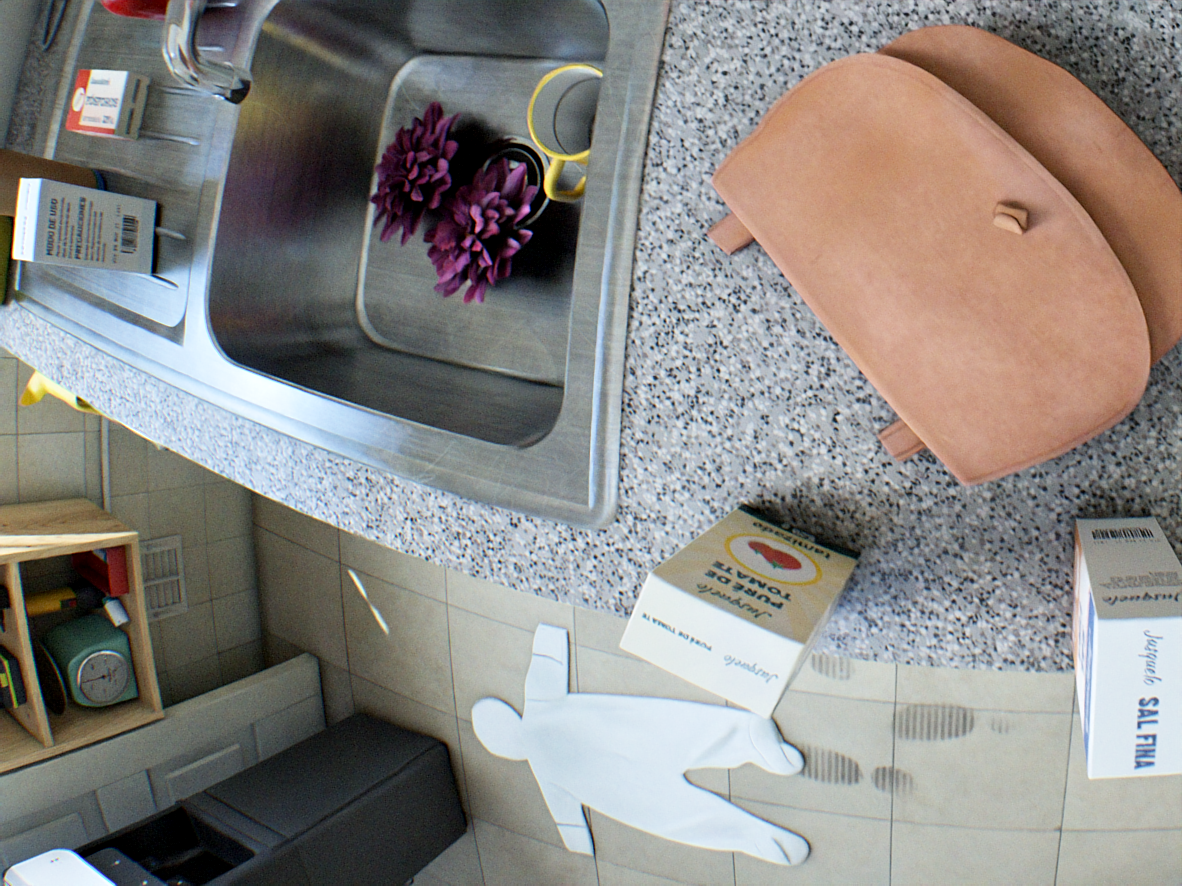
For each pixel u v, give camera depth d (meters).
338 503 0.386
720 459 0.399
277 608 1.065
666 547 0.381
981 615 0.363
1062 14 0.475
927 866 0.906
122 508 0.821
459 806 0.908
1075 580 0.350
